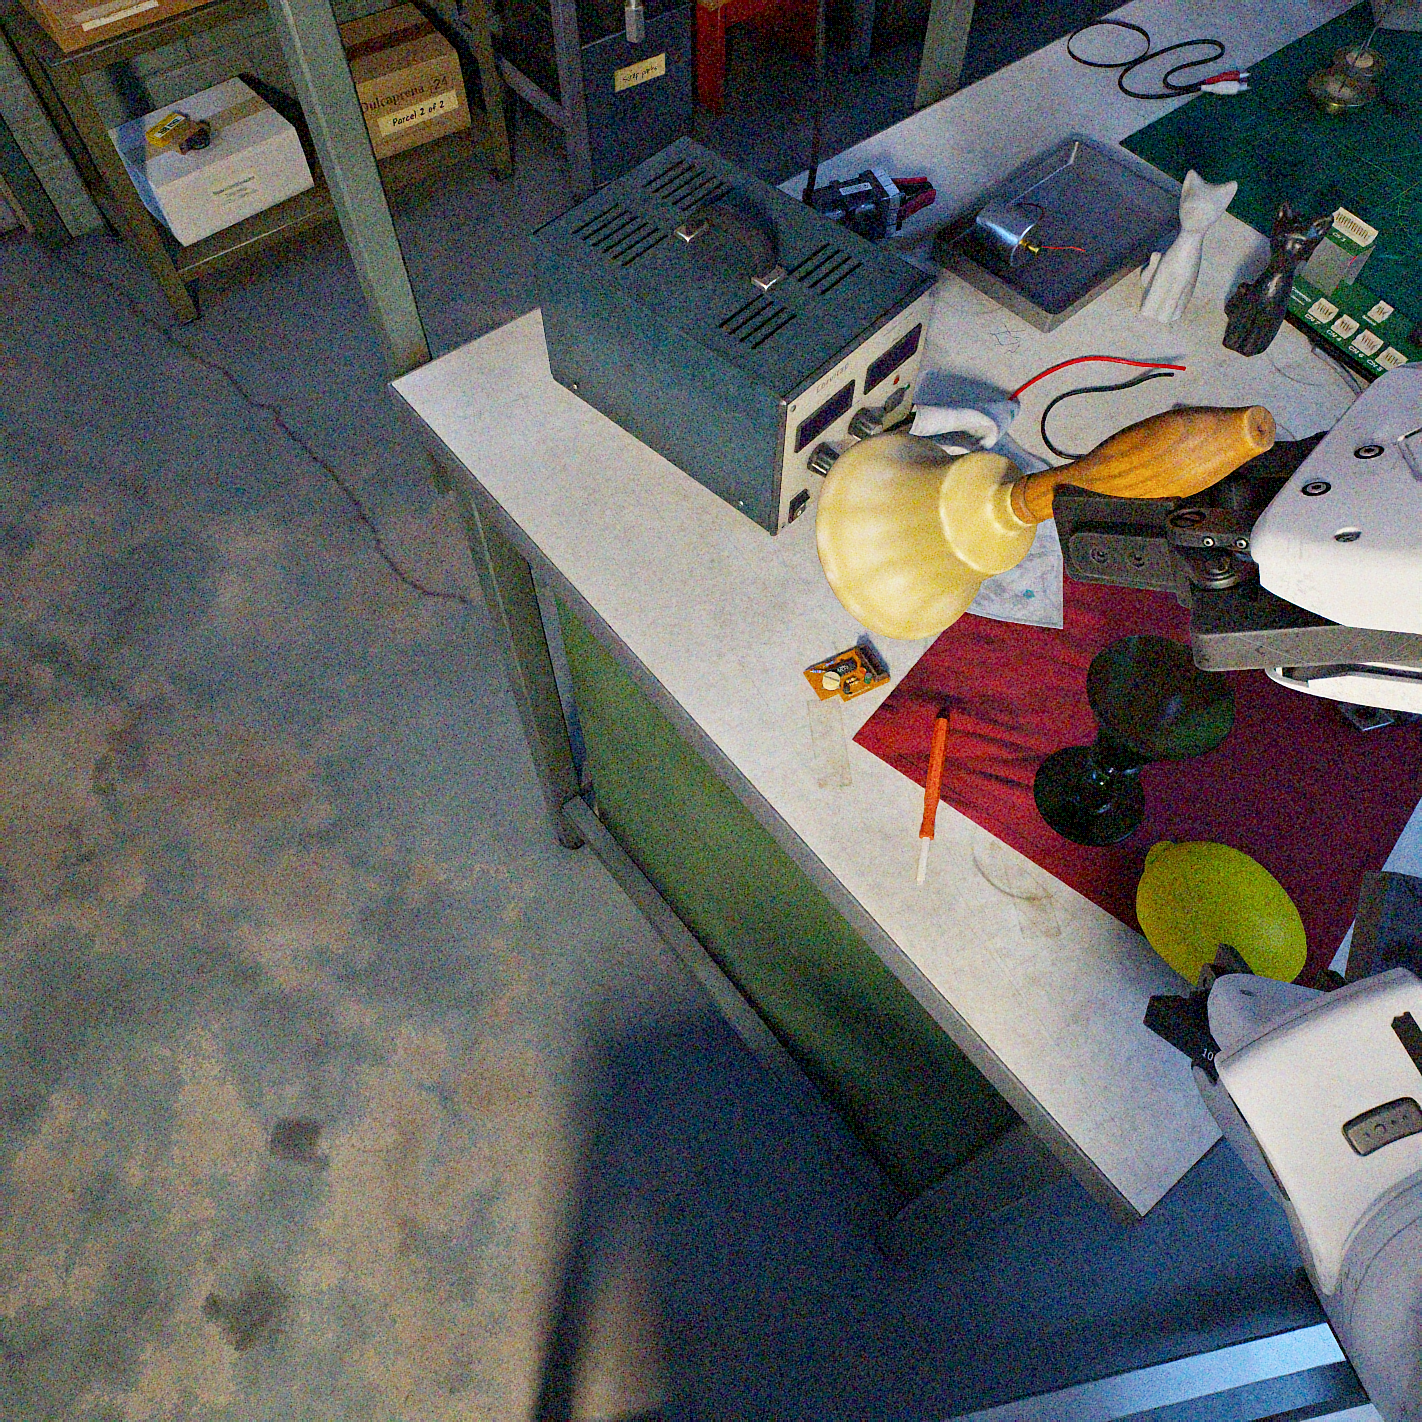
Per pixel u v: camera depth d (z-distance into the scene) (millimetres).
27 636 1771
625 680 1016
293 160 2115
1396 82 1071
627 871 1406
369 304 845
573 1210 1357
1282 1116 327
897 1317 1302
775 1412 1255
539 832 1606
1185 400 868
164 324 2127
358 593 1817
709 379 717
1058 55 1100
